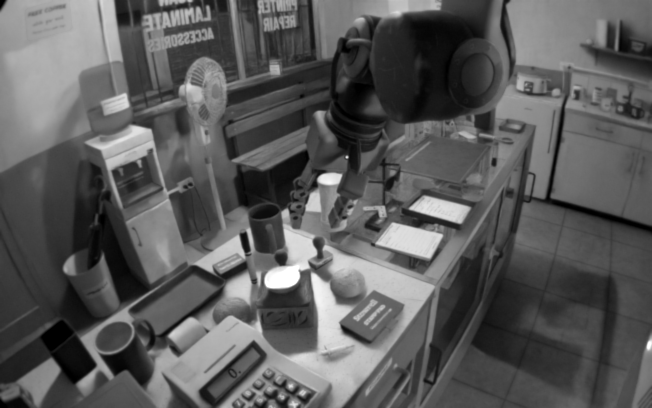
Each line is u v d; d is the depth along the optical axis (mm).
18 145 1555
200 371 532
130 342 533
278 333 670
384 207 1042
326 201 921
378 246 882
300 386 538
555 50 2590
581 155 2354
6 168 1521
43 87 1593
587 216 2513
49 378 549
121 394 458
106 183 1807
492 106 261
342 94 367
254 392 524
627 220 2337
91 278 1814
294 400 509
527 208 2696
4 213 1554
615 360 1389
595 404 1221
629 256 2033
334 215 535
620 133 2097
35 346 1681
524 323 1724
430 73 221
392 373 703
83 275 1775
